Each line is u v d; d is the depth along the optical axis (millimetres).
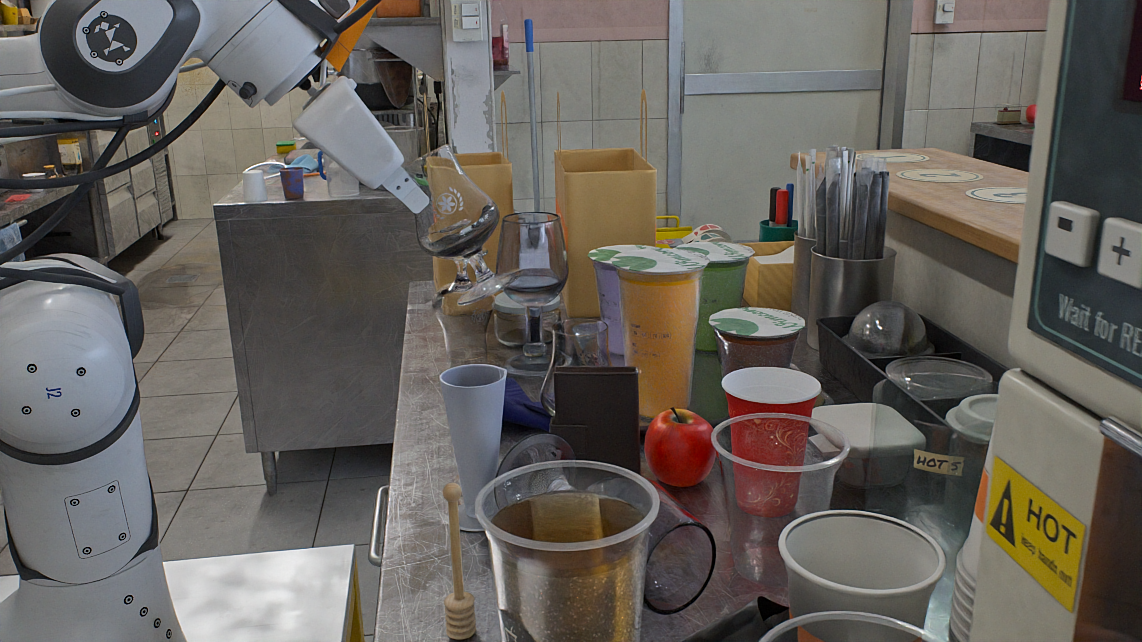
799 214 1281
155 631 856
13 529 798
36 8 5772
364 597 2307
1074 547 273
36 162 4643
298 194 2581
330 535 2587
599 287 1170
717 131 4067
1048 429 282
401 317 2674
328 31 763
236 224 2539
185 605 1019
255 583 1057
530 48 3255
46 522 781
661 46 3813
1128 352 245
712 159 4099
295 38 754
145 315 4558
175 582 1062
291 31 752
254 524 2650
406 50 2526
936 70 3995
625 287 964
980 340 1129
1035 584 293
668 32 3800
